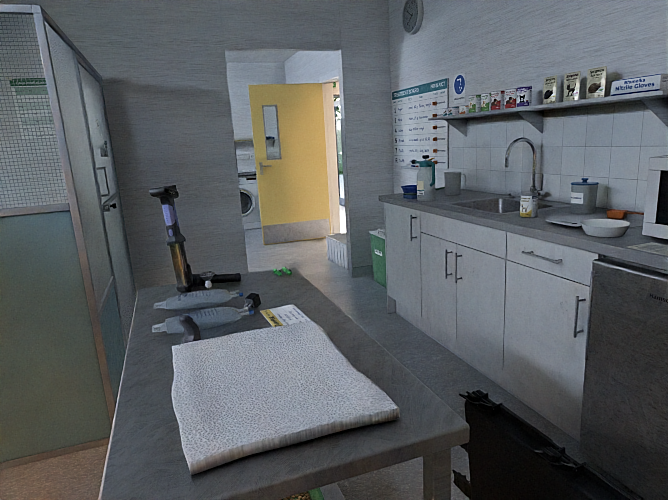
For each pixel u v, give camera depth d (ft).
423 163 9.509
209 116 12.548
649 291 4.933
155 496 2.108
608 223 6.027
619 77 7.119
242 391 2.875
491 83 9.848
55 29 6.598
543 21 8.344
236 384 2.963
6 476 6.583
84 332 6.753
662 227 5.268
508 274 7.227
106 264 8.465
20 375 6.586
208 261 13.309
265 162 19.744
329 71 18.831
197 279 5.171
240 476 2.203
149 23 11.652
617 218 6.701
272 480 2.167
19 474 6.608
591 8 7.413
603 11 7.226
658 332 4.898
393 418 2.544
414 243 9.962
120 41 11.523
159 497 2.100
